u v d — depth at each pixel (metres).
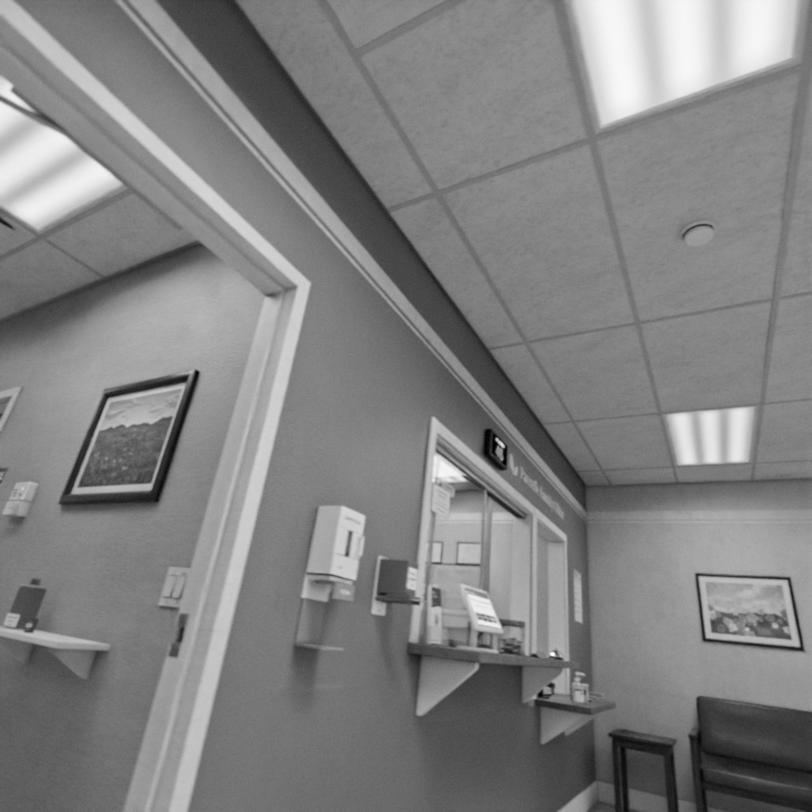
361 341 1.960
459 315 2.866
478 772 2.410
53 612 1.885
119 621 1.691
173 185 1.316
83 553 1.947
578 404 3.708
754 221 2.054
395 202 2.177
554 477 4.328
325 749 1.528
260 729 1.327
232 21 1.542
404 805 1.852
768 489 4.628
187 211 1.379
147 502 1.886
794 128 1.693
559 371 3.310
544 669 3.030
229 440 1.493
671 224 2.115
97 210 2.426
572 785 3.738
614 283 2.482
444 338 2.651
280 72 1.715
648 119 1.718
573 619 4.333
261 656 1.357
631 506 5.130
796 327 2.628
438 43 1.578
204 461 1.824
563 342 2.999
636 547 4.954
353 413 1.858
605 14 1.459
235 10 1.555
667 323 2.721
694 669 4.349
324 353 1.749
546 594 5.174
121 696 1.547
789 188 1.895
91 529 1.988
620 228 2.165
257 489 1.397
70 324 2.937
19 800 1.573
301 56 1.663
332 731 1.564
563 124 1.772
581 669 4.375
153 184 1.305
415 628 2.035
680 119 1.709
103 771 1.461
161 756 1.135
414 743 1.957
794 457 4.127
